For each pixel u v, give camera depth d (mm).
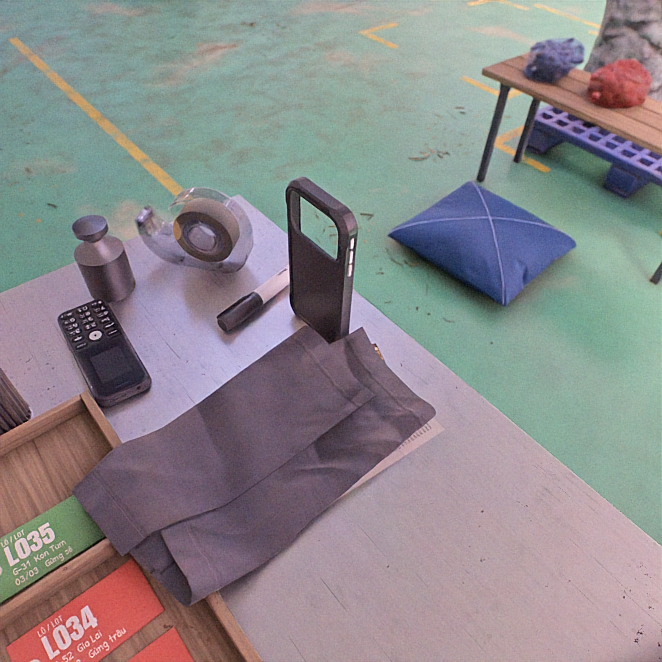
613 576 376
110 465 383
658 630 353
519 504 411
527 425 1422
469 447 443
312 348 482
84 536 375
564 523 402
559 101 1768
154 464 394
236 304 521
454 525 398
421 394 478
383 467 427
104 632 335
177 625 341
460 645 344
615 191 2187
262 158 2282
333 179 2190
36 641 330
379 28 3405
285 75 2865
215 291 557
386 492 414
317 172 2222
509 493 417
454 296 1748
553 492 418
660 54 2005
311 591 363
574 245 1873
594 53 2175
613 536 396
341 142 2397
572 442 1391
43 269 1768
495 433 453
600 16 3766
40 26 3263
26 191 2066
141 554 350
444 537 392
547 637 348
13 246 1842
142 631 338
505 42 3325
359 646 342
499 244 1736
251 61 2978
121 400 458
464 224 1784
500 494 416
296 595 361
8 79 2740
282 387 462
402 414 450
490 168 2293
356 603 359
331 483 402
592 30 3553
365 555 381
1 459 414
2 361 486
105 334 495
